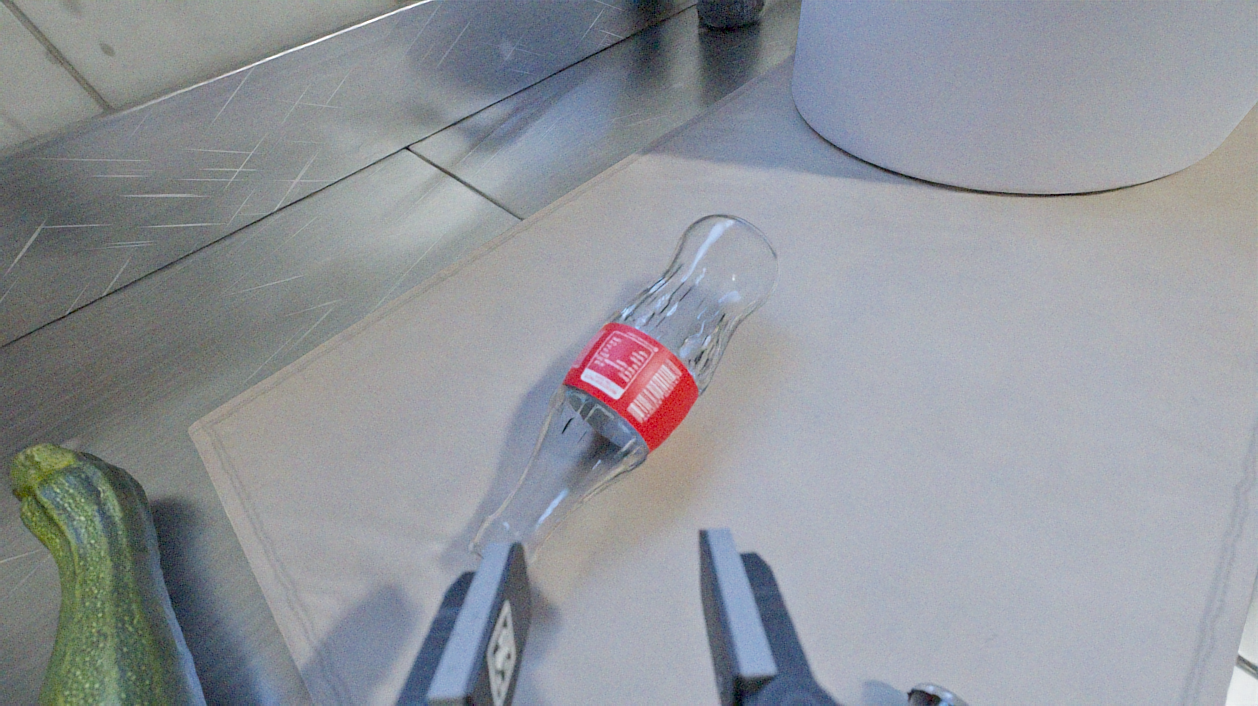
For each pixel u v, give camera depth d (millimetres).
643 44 510
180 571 204
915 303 252
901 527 185
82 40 279
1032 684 152
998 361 226
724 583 92
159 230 333
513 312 279
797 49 371
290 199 378
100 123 290
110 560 185
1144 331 228
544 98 453
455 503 210
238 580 200
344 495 218
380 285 308
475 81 434
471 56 421
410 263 319
